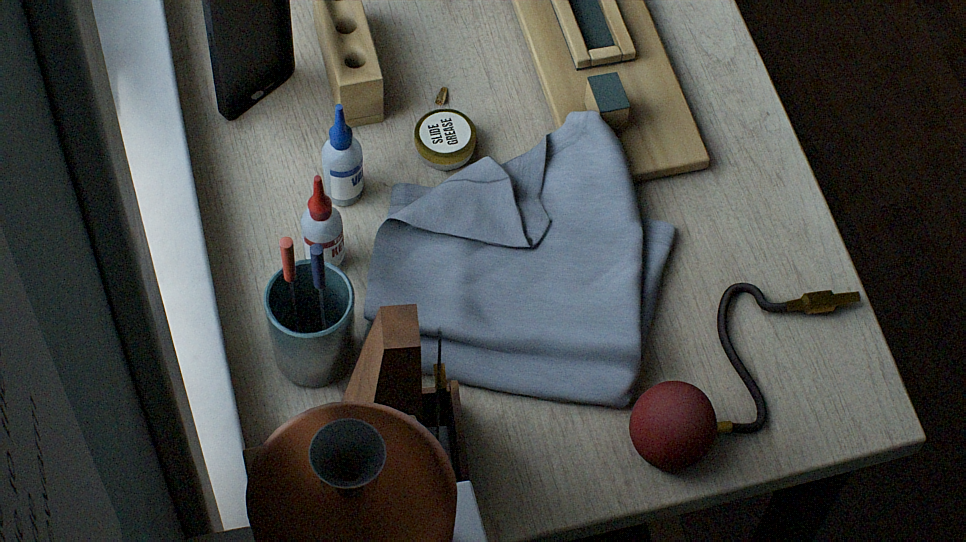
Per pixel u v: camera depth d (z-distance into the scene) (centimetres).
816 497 134.1
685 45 146.3
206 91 141.3
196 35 144.9
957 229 226.3
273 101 140.9
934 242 224.9
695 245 133.9
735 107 142.4
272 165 137.0
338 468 69.0
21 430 33.8
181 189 127.7
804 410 125.4
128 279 67.6
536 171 136.0
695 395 120.1
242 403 124.0
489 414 124.4
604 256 131.6
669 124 138.7
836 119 236.8
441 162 135.8
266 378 125.4
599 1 145.4
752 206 136.4
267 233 133.0
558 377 124.9
